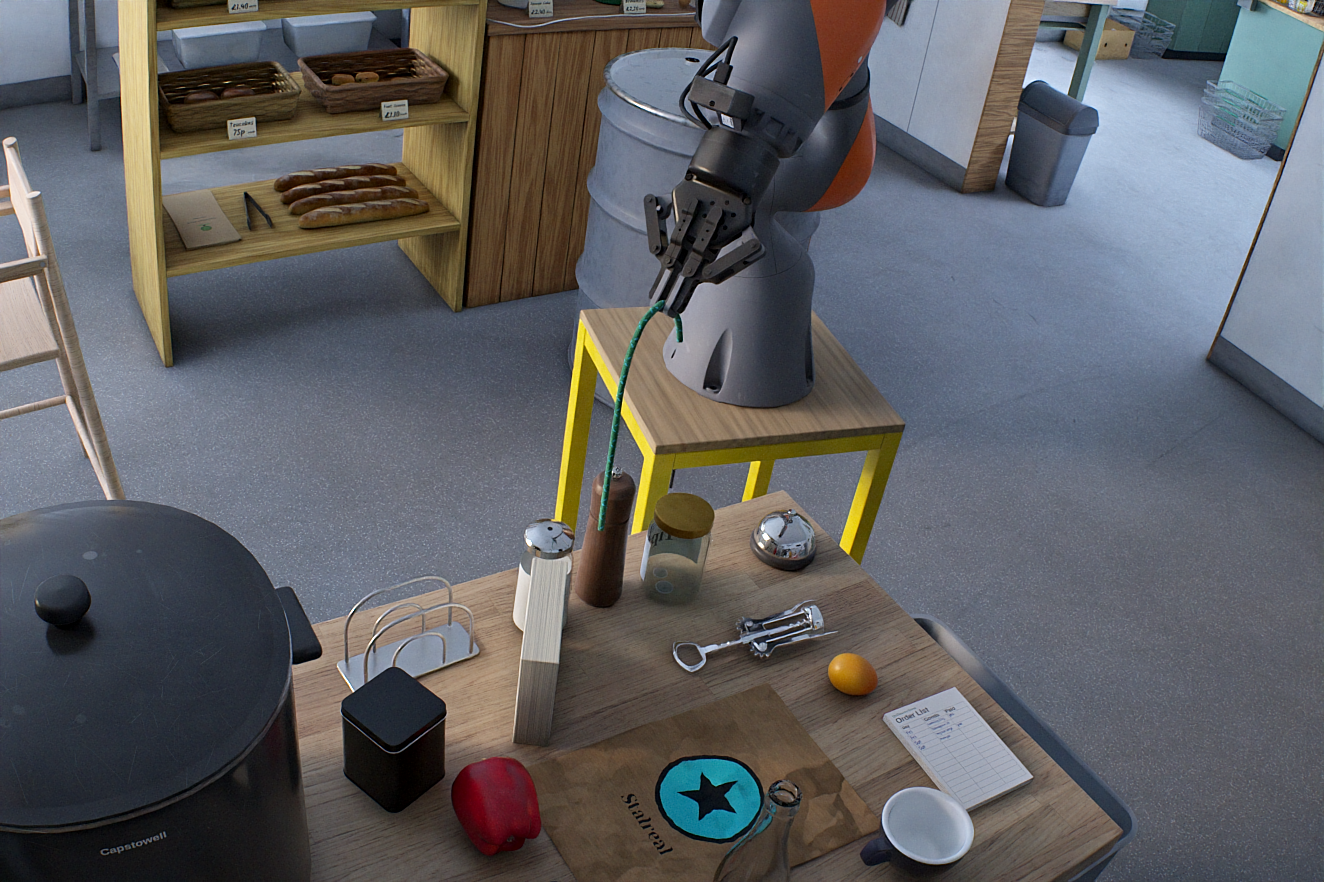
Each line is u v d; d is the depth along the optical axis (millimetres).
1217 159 6310
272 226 3291
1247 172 6236
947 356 3856
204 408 3054
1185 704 2657
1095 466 3452
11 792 694
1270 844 2313
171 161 4253
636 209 3007
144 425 2955
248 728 785
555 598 1202
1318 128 3563
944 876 1126
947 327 4022
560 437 3183
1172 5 7993
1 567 839
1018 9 4616
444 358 3412
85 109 4581
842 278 4200
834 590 1462
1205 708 2653
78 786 710
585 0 3455
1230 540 3240
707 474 3144
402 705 1086
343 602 2567
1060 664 2725
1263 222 3839
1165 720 2606
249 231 3250
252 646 838
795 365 1793
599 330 1906
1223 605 2988
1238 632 2902
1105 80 7237
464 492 2938
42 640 783
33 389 3002
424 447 3061
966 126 4968
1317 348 3754
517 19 3202
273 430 3023
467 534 2814
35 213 2016
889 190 4957
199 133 2943
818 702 1304
